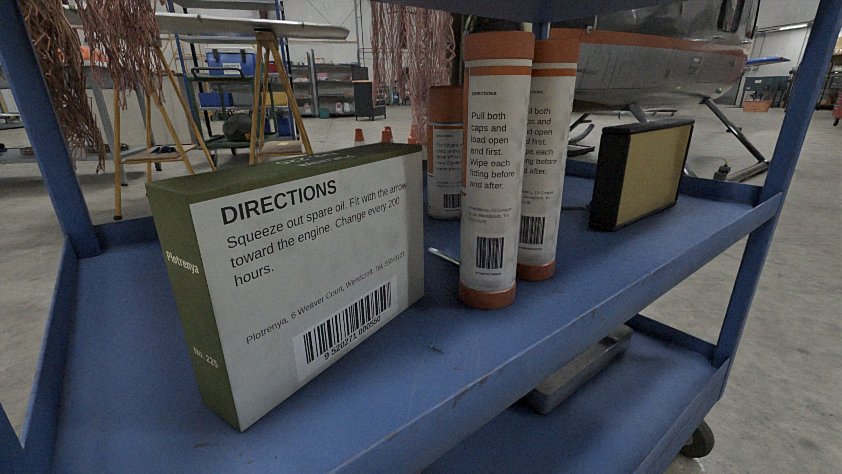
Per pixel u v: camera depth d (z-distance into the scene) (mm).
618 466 566
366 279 311
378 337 328
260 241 224
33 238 2045
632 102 2790
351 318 304
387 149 316
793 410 919
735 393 969
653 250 496
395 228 331
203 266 199
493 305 364
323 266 269
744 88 13214
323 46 10388
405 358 302
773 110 11262
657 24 2510
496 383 243
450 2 671
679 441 647
